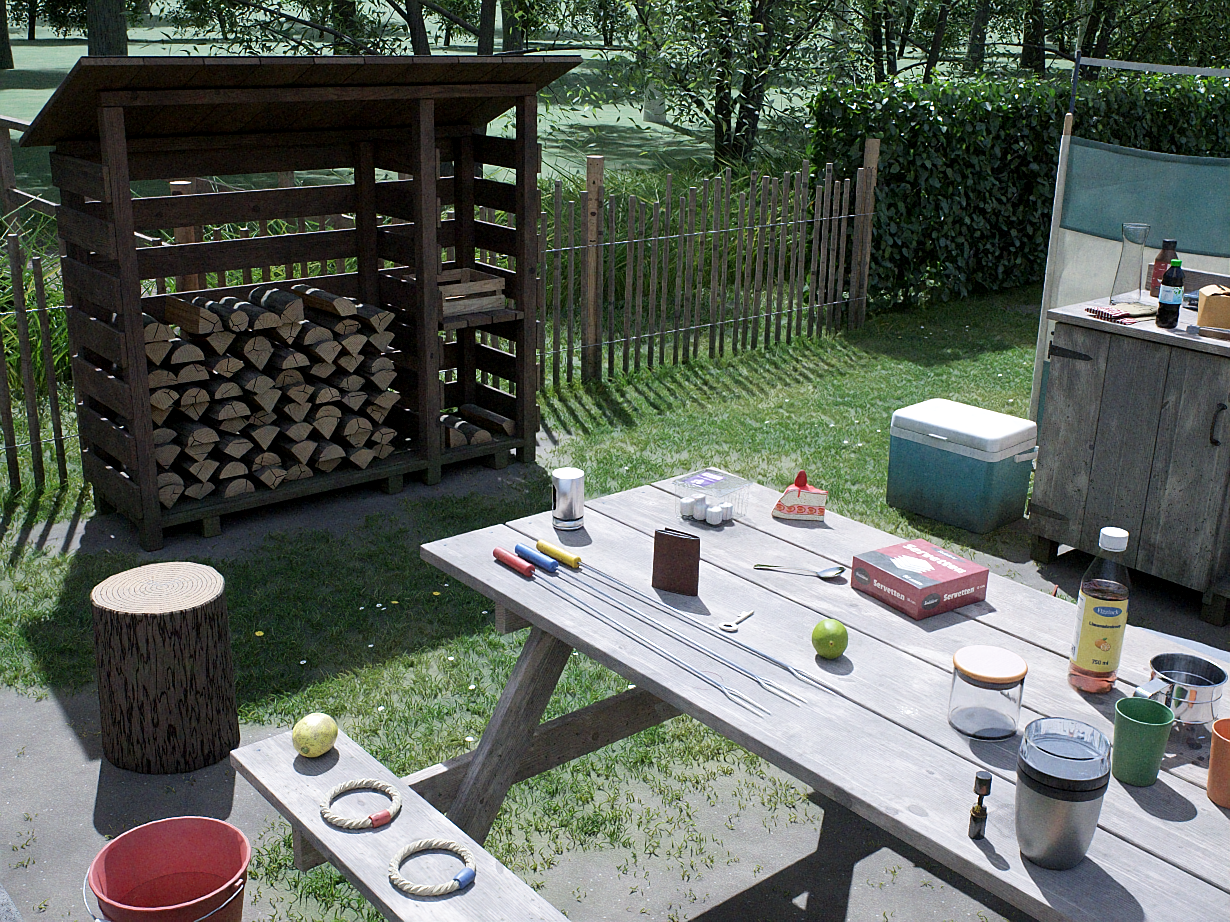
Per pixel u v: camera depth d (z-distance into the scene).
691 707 1.980
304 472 4.773
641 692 2.676
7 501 4.645
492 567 2.432
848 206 7.807
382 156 4.937
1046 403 4.273
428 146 4.633
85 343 4.371
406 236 4.931
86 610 3.919
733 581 2.396
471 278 5.255
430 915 1.957
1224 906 1.544
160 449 4.375
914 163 7.714
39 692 3.464
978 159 8.382
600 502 2.768
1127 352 4.022
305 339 4.618
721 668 2.077
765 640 2.173
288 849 2.834
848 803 1.761
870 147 7.357
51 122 4.095
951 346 7.334
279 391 4.575
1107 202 4.880
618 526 2.640
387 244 5.032
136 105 3.967
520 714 2.426
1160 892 1.567
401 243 4.952
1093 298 4.996
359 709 3.405
